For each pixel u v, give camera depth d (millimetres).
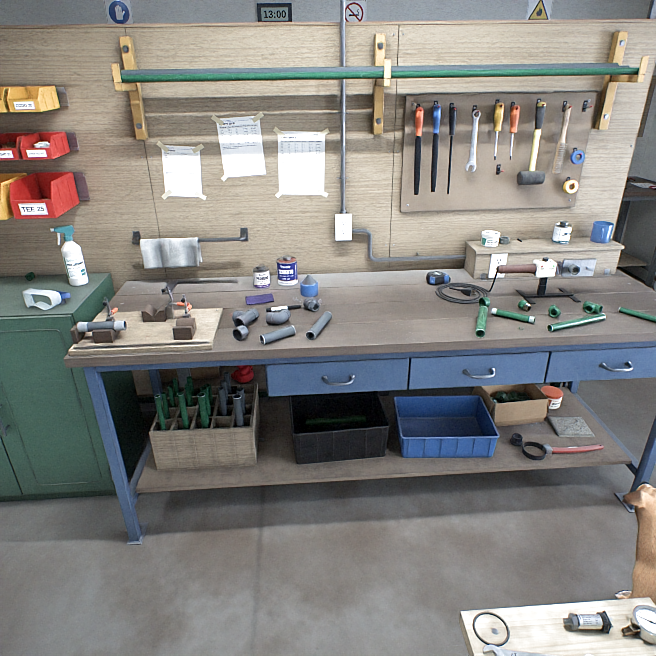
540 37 1932
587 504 2186
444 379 1789
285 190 2121
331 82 1952
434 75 1790
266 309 1910
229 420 2110
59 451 2080
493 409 2288
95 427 2040
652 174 4366
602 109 2031
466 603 1783
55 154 1860
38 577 1901
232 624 1726
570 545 1997
